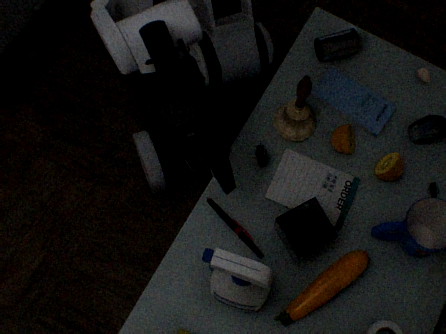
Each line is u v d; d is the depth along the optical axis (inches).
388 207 41.86
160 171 69.16
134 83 72.88
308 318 38.67
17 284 69.74
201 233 39.80
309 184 41.50
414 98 45.05
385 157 42.40
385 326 38.28
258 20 85.47
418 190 42.54
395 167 40.84
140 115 78.57
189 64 29.77
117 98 79.04
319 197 41.25
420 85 45.49
